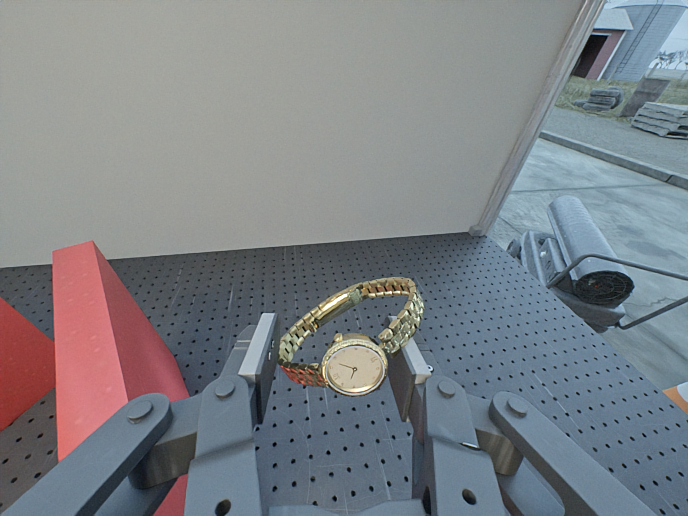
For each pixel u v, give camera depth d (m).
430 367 0.092
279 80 0.496
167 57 0.444
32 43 0.402
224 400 0.068
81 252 0.282
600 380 0.482
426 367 0.087
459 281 0.671
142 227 0.625
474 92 0.584
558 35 0.545
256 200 0.641
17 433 0.370
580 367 0.500
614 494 0.054
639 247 2.221
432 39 0.505
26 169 0.504
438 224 0.815
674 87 20.870
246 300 0.582
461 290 0.646
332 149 0.600
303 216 0.697
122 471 0.054
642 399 0.459
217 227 0.666
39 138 0.478
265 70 0.482
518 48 0.545
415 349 0.095
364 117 0.570
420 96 0.566
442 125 0.617
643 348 1.420
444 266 0.715
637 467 0.380
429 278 0.674
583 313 1.318
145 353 0.278
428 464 0.058
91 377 0.181
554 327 0.572
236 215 0.655
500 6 0.494
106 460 0.053
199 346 0.489
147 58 0.439
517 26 0.520
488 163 0.710
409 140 0.624
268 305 0.575
